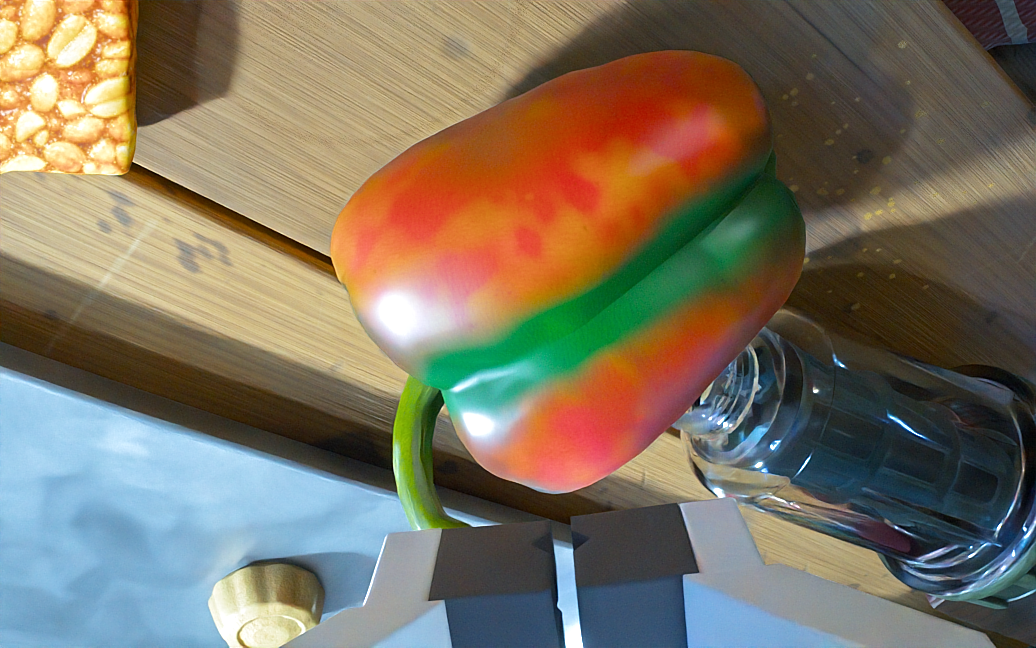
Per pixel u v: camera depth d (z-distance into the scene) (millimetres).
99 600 310
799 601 74
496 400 200
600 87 197
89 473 275
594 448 205
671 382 204
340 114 230
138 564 304
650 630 84
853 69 255
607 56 237
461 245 189
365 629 78
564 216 188
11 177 218
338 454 296
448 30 223
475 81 233
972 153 283
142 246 239
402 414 221
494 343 193
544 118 196
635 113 192
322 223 247
